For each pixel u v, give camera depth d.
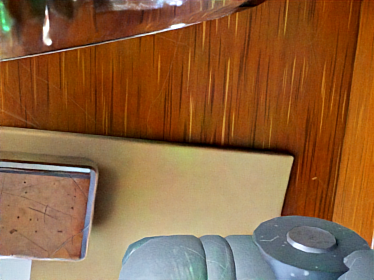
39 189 0.159
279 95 0.185
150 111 0.177
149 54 0.171
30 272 0.180
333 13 0.181
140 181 0.179
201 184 0.184
